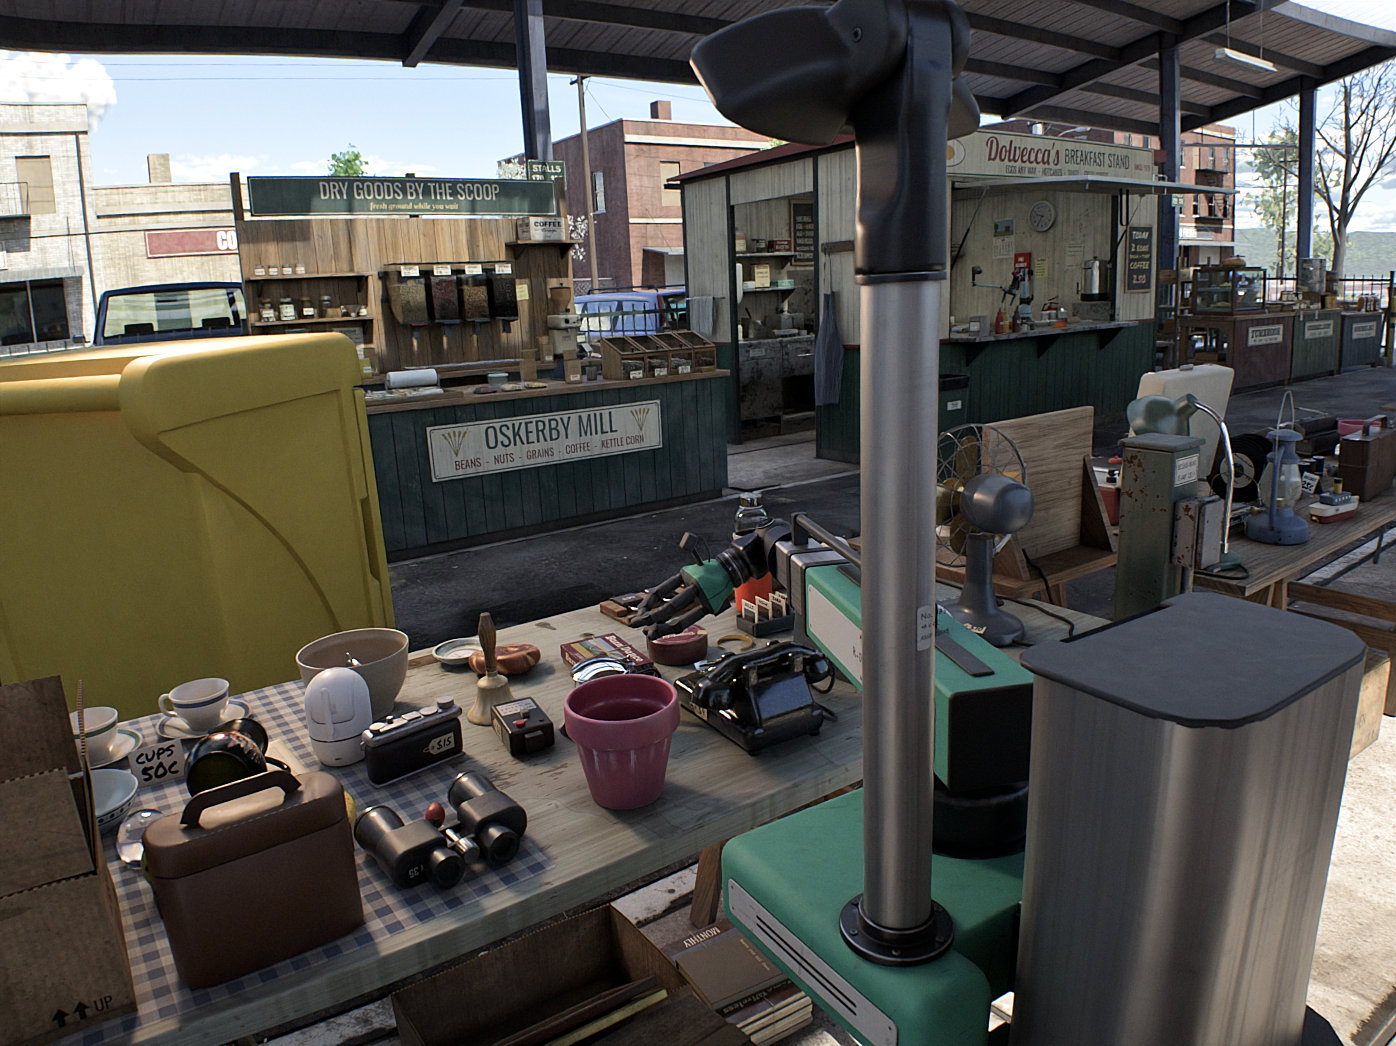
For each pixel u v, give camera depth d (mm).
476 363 6946
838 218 6972
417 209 6884
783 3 11055
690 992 1669
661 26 10776
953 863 822
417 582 4735
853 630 1015
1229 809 562
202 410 1821
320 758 1269
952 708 798
